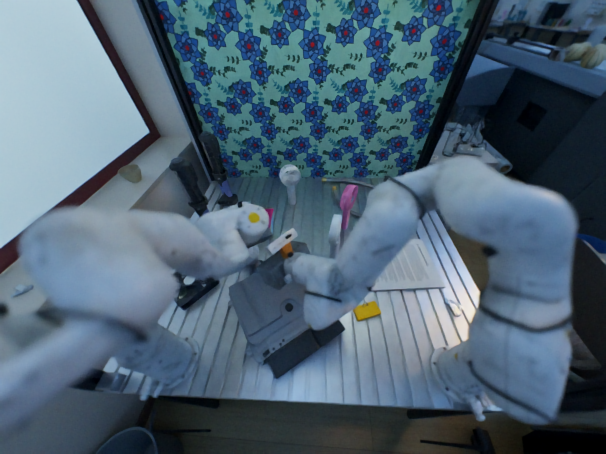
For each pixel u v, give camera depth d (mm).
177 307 722
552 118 2164
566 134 2037
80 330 164
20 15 850
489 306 310
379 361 594
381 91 886
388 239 322
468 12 711
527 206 226
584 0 4921
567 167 1906
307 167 1158
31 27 882
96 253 193
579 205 1812
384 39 768
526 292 296
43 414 741
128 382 576
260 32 768
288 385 563
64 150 1006
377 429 1139
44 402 164
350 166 1144
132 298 189
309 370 585
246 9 727
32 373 145
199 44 799
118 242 209
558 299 287
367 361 595
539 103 2298
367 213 342
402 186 363
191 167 711
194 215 1015
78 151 1064
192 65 847
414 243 857
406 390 550
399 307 695
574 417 1152
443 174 335
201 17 746
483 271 1762
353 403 535
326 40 777
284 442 1115
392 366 586
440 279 748
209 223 449
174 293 234
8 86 822
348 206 809
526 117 2621
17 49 844
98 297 179
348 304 493
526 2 6266
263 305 621
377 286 736
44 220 196
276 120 987
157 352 472
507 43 2844
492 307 305
